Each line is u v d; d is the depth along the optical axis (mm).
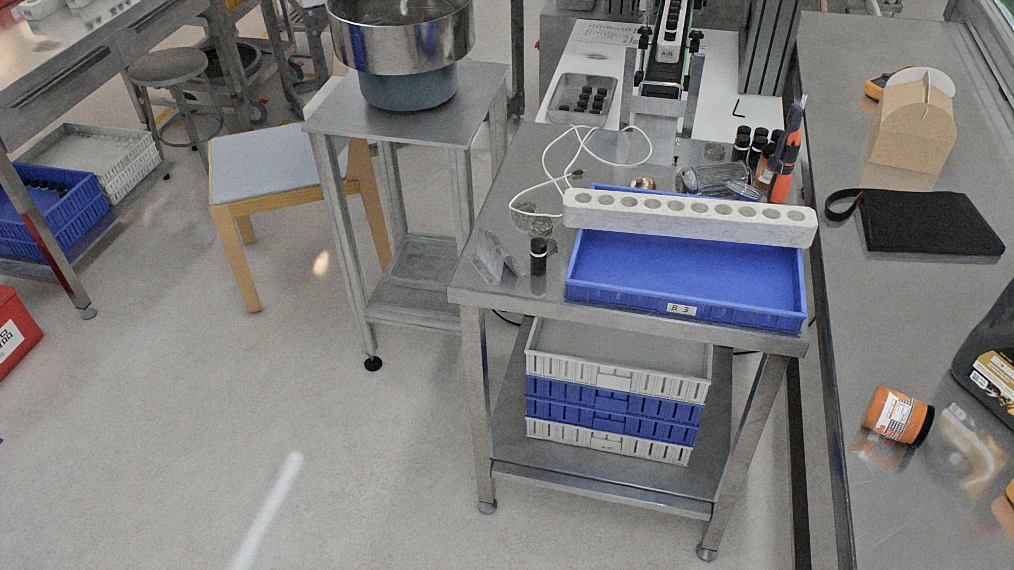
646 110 1641
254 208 2152
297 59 3831
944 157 1475
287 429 2061
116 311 2440
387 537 1809
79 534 1833
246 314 2412
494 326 2341
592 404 1638
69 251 2386
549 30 2536
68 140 2734
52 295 2508
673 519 1824
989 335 1020
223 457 1997
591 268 1309
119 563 1773
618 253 1338
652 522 1820
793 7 1864
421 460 1974
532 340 1599
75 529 1844
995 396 1036
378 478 1935
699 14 2123
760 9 1888
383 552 1780
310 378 2200
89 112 3474
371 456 1987
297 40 4009
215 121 3370
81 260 2645
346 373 2211
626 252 1339
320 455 1994
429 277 2121
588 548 1773
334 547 1793
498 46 3878
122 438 2052
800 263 1243
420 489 1908
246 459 1990
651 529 1806
